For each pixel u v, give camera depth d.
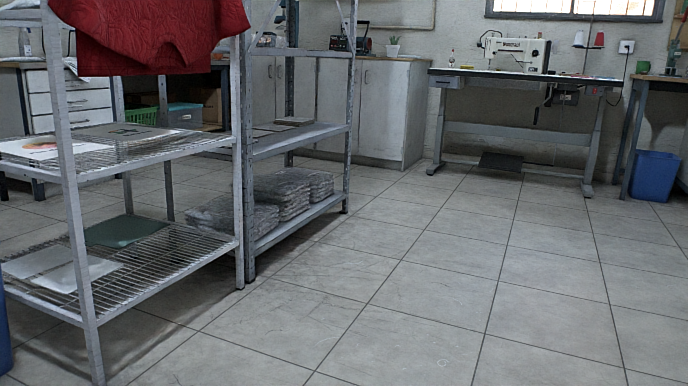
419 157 3.832
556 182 3.315
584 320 1.529
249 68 1.480
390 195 2.833
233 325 1.427
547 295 1.689
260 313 1.500
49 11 0.858
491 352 1.344
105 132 1.446
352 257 1.946
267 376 1.207
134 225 1.649
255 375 1.209
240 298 1.585
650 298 1.688
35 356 1.229
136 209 2.401
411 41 3.719
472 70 3.165
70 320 1.085
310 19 4.026
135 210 2.386
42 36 2.910
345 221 2.361
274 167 3.393
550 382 1.222
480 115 3.643
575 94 3.107
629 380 1.235
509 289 1.725
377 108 3.356
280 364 1.257
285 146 1.773
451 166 3.664
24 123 2.338
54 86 0.897
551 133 3.166
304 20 4.052
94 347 1.078
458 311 1.561
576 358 1.326
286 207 1.970
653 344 1.402
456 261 1.948
